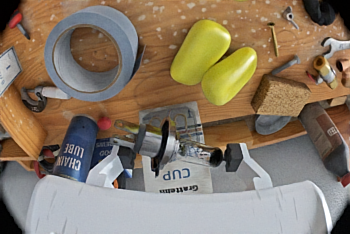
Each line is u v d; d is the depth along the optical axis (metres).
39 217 0.063
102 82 0.198
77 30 0.170
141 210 0.079
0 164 0.426
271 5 0.163
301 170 0.344
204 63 0.190
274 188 0.087
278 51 0.212
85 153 0.228
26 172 0.457
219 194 0.088
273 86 0.223
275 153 0.401
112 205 0.079
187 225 0.073
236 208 0.079
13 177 0.439
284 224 0.067
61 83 0.172
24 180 0.430
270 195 0.083
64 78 0.171
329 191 0.274
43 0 0.127
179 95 0.260
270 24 0.178
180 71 0.199
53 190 0.080
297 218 0.067
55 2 0.135
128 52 0.159
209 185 0.219
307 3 0.138
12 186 0.406
